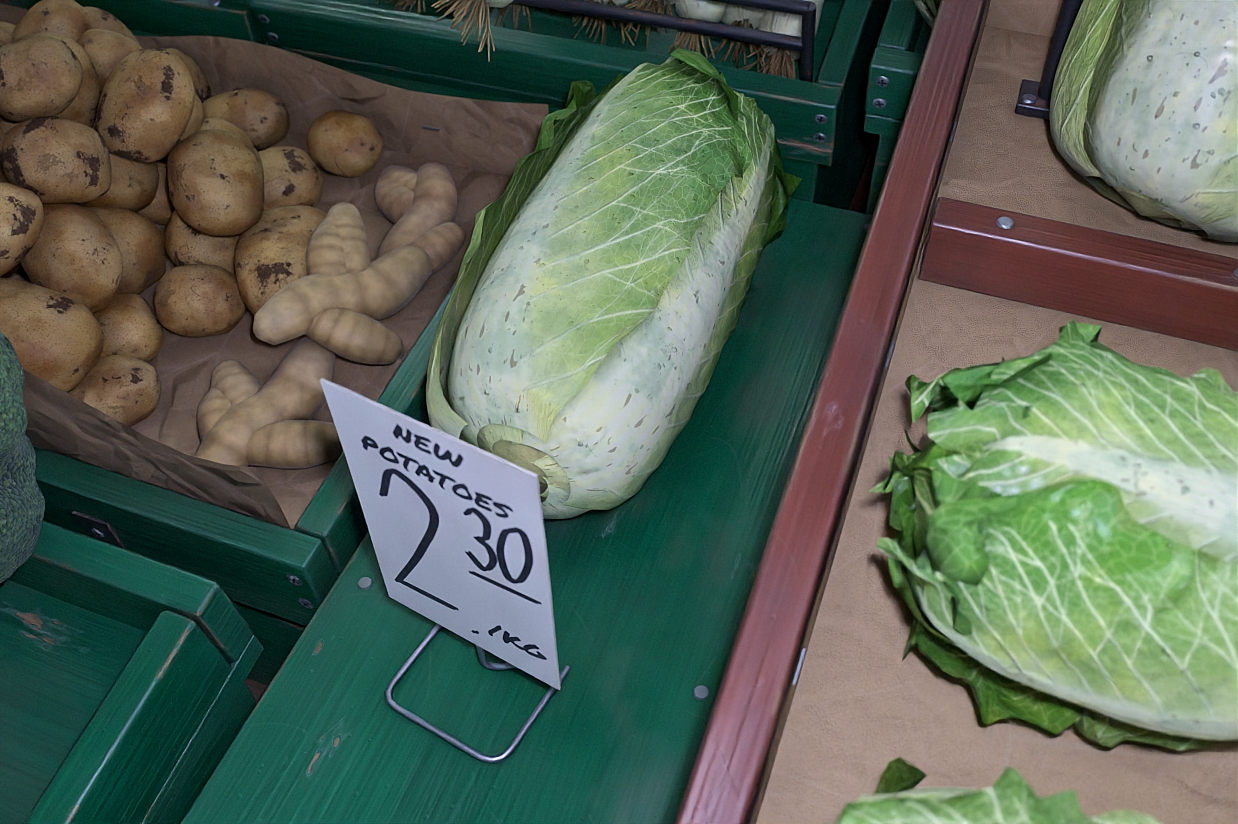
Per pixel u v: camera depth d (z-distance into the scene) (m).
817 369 0.590
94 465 0.534
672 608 0.492
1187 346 0.434
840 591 0.390
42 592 0.524
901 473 0.349
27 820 0.408
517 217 0.494
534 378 0.440
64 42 0.608
